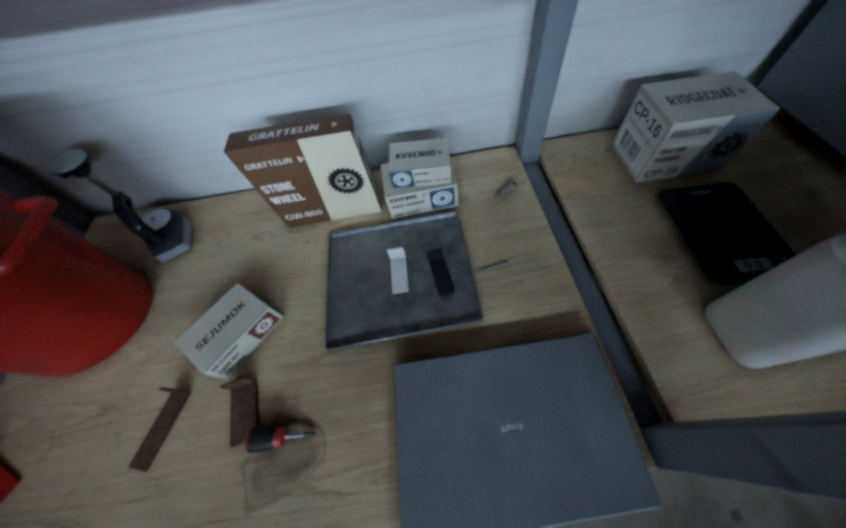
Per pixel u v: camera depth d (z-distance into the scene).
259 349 0.532
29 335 0.433
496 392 0.452
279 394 0.491
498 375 0.464
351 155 0.537
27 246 0.375
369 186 0.607
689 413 0.443
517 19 0.542
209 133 0.619
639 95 0.621
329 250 0.619
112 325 0.523
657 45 0.627
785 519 0.524
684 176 0.675
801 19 0.633
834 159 0.674
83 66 0.490
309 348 0.527
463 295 0.558
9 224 0.402
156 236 0.601
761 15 0.612
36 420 0.494
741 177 0.664
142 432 0.475
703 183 0.662
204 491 0.430
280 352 0.527
